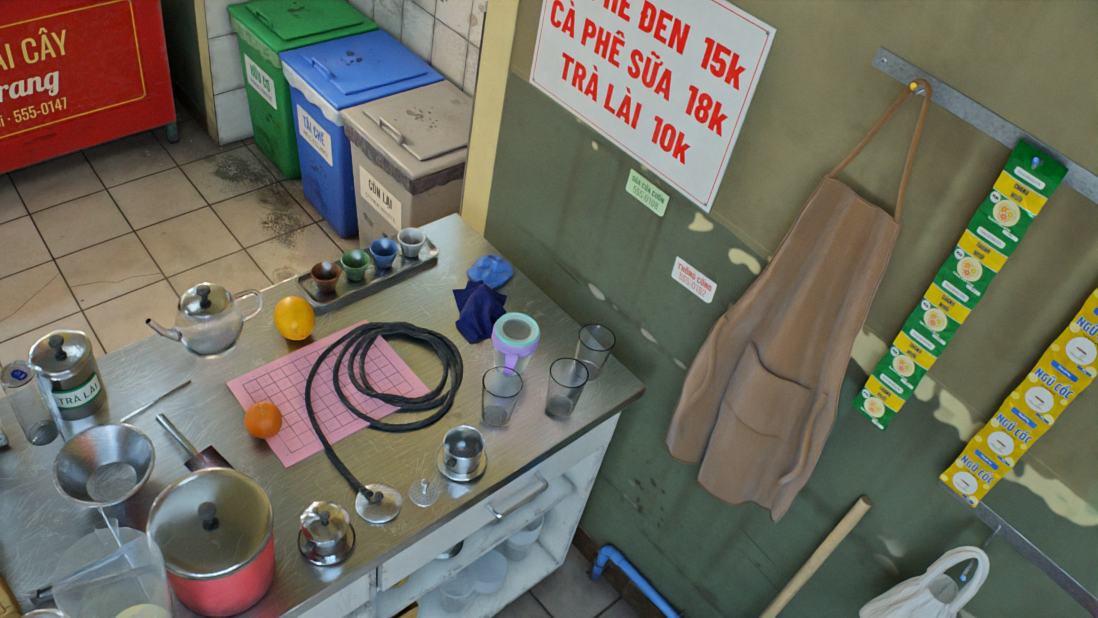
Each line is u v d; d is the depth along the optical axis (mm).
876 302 1249
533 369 1589
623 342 1771
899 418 1293
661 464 1834
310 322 1515
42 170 3046
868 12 1078
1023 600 1227
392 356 1549
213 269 2820
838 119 1179
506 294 1728
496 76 1755
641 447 1868
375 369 1519
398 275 1715
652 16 1362
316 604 1210
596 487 2083
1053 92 933
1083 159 935
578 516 1960
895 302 1223
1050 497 1129
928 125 1076
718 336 1474
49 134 2878
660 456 1826
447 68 2911
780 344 1376
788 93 1227
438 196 2535
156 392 1399
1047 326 1049
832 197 1195
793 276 1319
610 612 2154
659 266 1594
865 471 1389
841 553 1506
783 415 1454
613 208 1631
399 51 2858
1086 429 1054
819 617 1619
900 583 1328
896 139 1121
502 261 1771
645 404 1795
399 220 2591
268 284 2813
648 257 1608
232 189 3147
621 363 1805
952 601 1202
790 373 1392
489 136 1858
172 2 3141
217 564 1040
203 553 1046
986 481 1162
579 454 1636
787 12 1173
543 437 1475
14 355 2407
